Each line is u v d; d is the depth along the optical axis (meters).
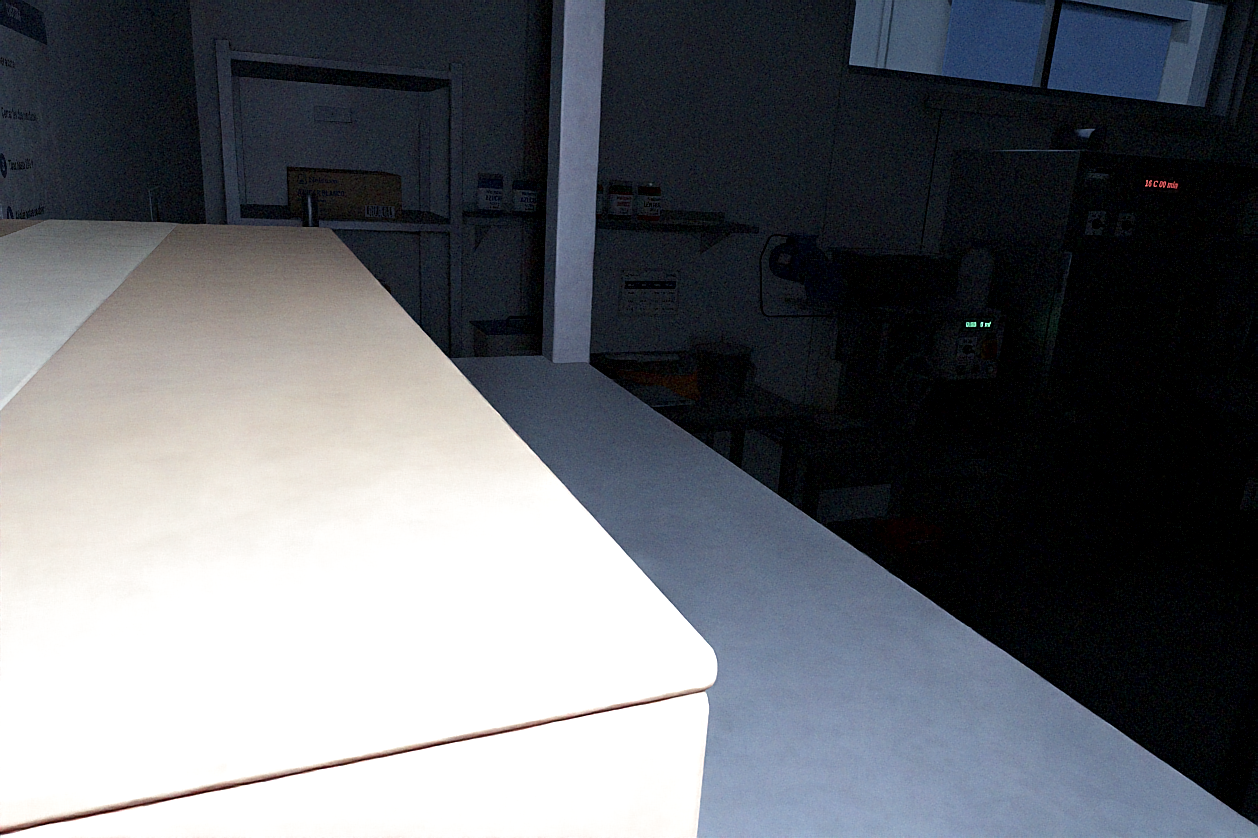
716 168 2.982
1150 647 3.160
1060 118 3.439
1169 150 3.741
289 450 0.101
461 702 0.057
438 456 0.102
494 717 0.058
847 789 0.212
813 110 3.058
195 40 2.322
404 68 2.019
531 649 0.063
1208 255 3.342
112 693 0.055
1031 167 2.969
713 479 0.420
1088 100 3.596
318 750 0.053
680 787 0.066
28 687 0.055
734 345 2.777
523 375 0.601
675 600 0.300
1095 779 0.221
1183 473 3.560
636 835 0.065
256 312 0.182
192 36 2.317
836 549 0.349
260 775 0.052
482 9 2.566
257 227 0.369
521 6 2.604
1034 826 0.203
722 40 2.865
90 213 0.929
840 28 3.010
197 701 0.055
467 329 2.814
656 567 0.324
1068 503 3.230
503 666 0.060
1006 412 3.125
